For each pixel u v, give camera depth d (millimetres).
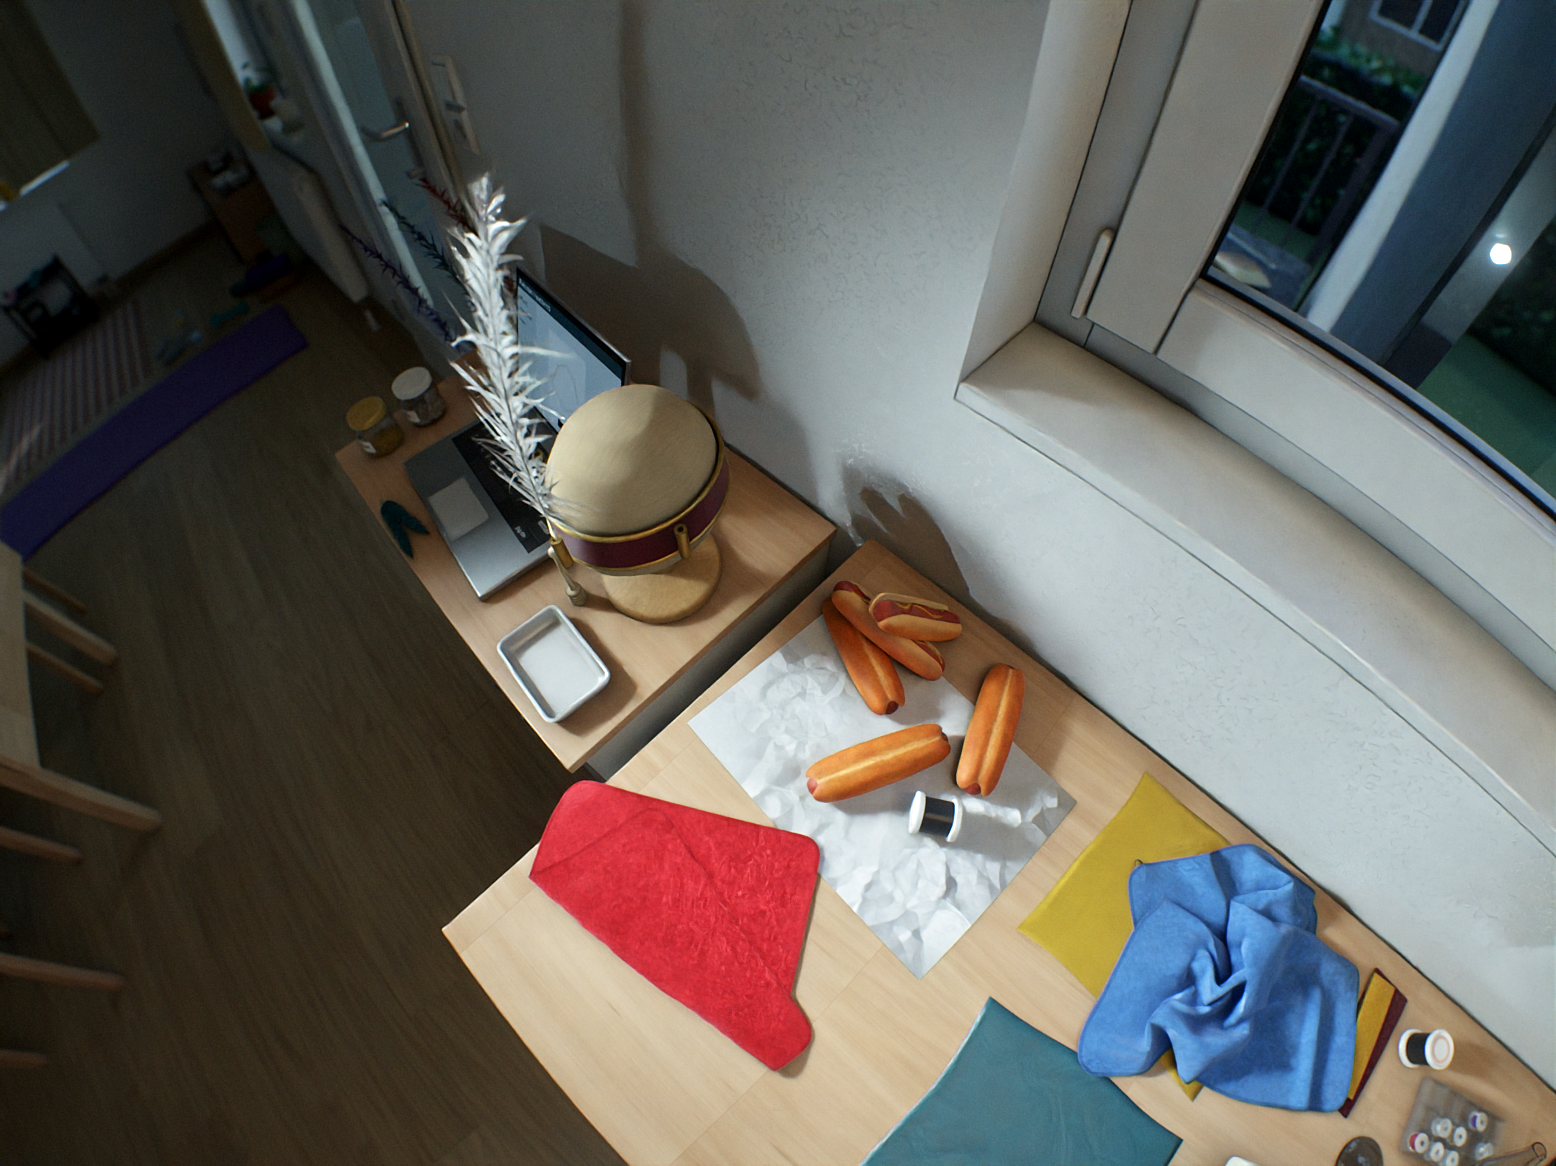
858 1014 484
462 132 828
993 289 445
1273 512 433
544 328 777
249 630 1542
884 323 525
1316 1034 418
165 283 2827
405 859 1228
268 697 1432
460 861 1231
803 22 369
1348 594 390
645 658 707
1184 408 497
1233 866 525
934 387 533
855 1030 476
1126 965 484
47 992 955
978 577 662
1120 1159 395
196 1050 954
